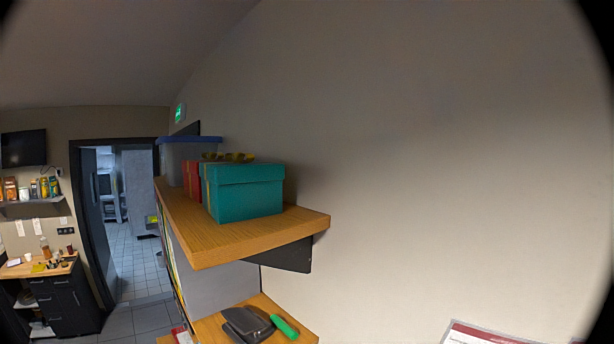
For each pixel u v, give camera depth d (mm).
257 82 574
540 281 126
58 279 991
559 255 111
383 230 318
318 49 389
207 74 941
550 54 100
